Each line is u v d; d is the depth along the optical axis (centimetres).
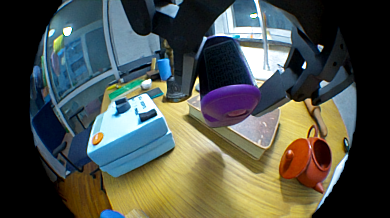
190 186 9.7
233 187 8.6
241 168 10.6
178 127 19.3
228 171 10.7
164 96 32.0
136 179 10.3
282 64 35.2
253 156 11.3
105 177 9.4
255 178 8.8
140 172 11.4
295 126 13.1
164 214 6.3
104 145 8.0
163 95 32.8
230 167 11.1
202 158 13.1
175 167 12.2
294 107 17.5
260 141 10.2
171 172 11.6
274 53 35.9
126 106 13.2
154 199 8.0
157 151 12.9
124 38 78.6
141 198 7.9
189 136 17.0
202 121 19.1
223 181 9.6
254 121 13.3
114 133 9.4
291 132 12.4
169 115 23.0
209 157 13.1
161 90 34.8
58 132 27.2
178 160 13.2
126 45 83.4
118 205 5.9
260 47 40.0
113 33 67.3
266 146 9.4
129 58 91.3
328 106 11.7
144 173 11.3
